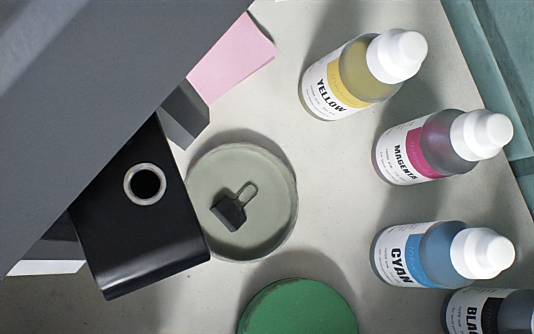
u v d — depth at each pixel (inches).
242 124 18.28
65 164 2.69
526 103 20.17
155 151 3.53
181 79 2.95
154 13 2.46
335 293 17.55
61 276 16.34
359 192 19.16
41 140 2.45
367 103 16.85
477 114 16.03
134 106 2.80
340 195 18.96
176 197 3.53
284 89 18.80
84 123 2.60
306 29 19.23
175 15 2.58
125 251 3.48
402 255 17.39
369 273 18.97
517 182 21.61
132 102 2.76
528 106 20.15
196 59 2.93
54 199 2.81
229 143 17.60
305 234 18.49
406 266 17.30
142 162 3.52
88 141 2.71
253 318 16.75
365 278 18.91
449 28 20.81
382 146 18.76
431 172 17.35
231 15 2.91
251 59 18.16
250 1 2.96
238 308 17.65
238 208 17.73
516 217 20.78
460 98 20.64
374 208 19.26
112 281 3.49
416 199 19.73
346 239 18.86
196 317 17.27
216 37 2.94
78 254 5.10
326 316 17.37
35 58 2.13
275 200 18.27
